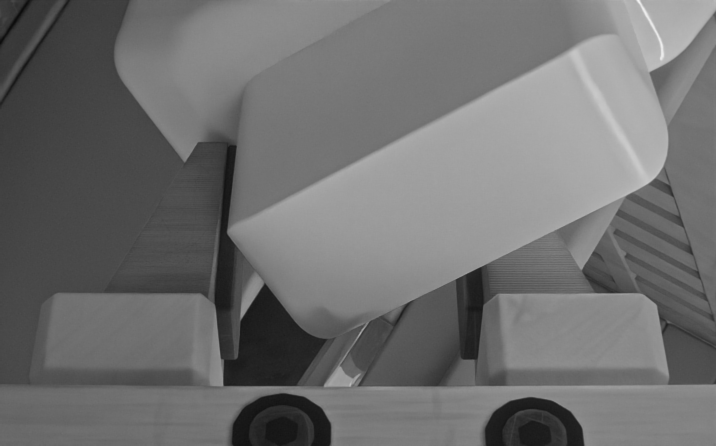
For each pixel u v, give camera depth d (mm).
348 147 139
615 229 613
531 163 136
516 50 135
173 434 123
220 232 162
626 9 157
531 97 132
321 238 140
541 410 124
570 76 131
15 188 376
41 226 371
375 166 136
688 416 124
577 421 124
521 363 138
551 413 124
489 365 139
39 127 380
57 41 387
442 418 124
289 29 162
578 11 135
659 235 571
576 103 132
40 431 123
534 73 131
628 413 125
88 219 367
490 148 135
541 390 126
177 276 150
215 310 145
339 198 138
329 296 144
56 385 128
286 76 160
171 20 169
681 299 666
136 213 363
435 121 133
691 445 122
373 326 552
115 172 369
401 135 135
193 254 153
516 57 134
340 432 123
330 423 124
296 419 123
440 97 136
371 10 161
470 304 155
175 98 171
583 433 123
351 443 122
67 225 368
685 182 473
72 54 384
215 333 145
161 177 364
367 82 147
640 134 135
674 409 125
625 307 142
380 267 142
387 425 124
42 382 137
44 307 143
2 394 125
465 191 137
